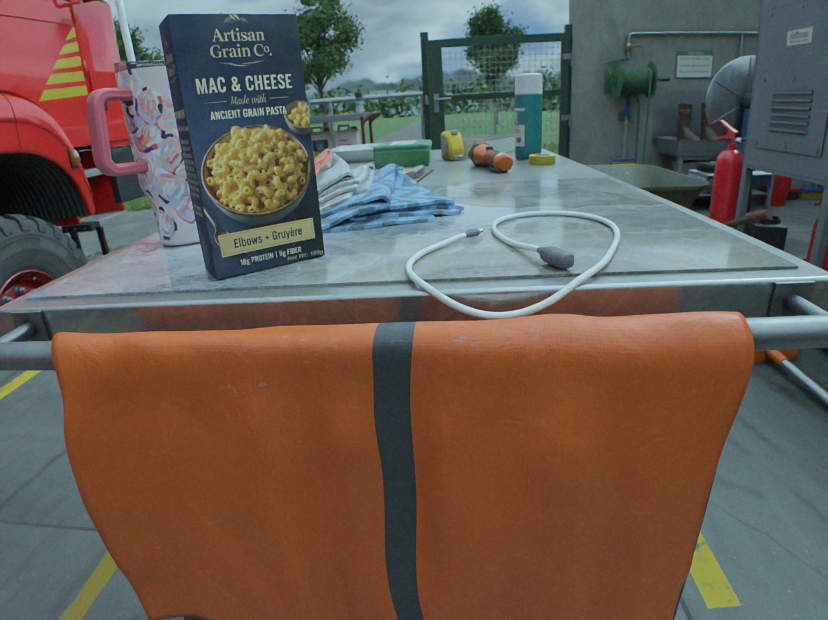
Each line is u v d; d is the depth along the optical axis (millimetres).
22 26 2380
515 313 352
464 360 308
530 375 310
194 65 361
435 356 311
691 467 327
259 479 350
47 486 1362
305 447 348
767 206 4119
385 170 718
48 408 1777
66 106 2746
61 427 1653
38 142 2474
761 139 2083
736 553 1024
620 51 4190
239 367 323
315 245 463
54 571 1075
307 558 385
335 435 336
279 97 404
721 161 2389
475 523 354
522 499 343
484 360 307
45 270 2632
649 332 301
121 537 388
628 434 323
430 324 320
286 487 352
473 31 39731
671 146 4105
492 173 988
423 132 4612
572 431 316
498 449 332
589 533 352
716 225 507
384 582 400
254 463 346
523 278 385
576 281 359
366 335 316
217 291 402
